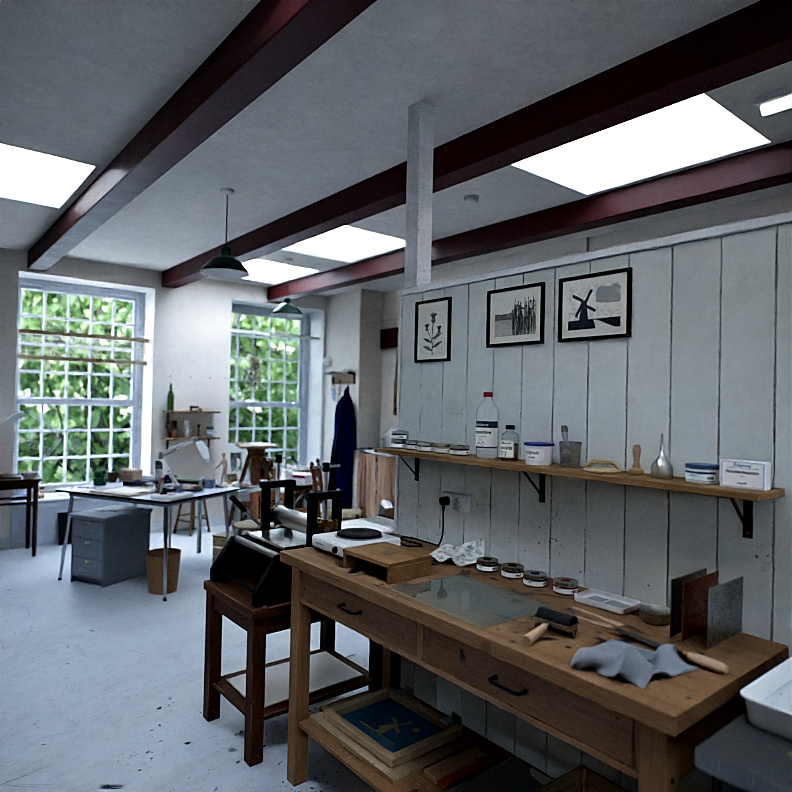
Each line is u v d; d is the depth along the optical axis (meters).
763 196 4.015
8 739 2.671
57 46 2.464
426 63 2.528
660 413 1.884
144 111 3.010
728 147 3.362
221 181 3.959
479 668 1.660
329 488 7.722
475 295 2.505
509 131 2.950
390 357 7.688
